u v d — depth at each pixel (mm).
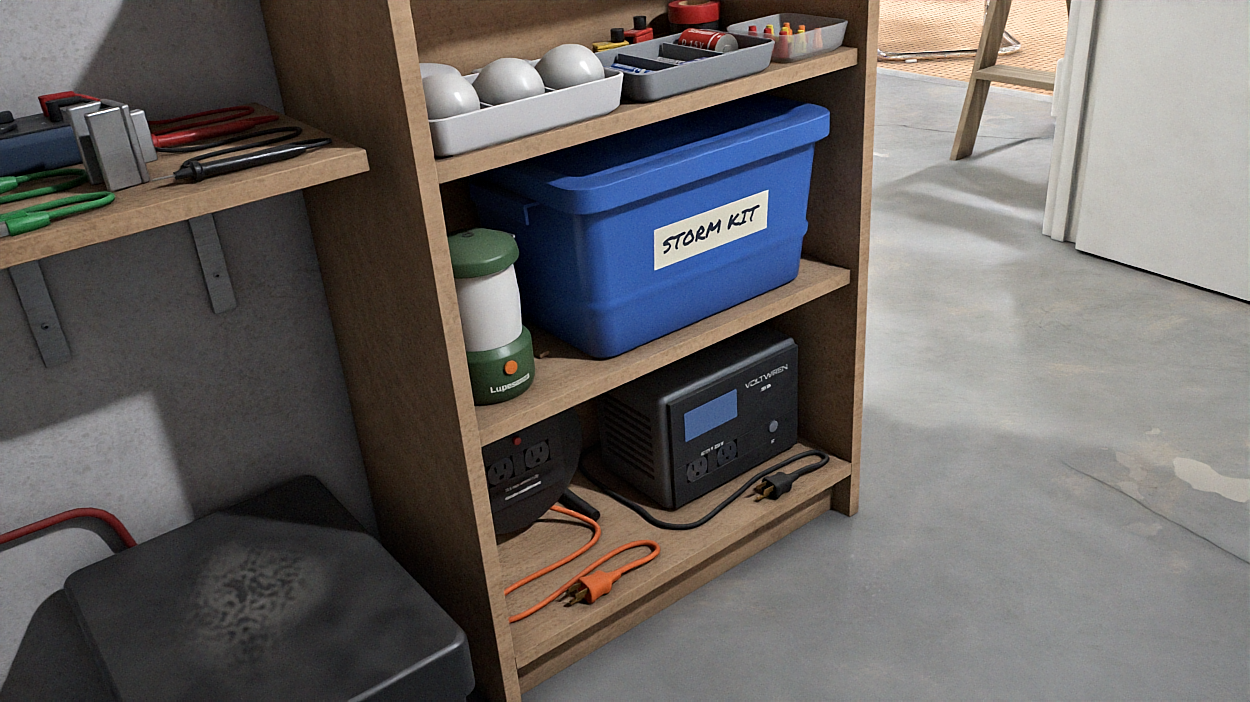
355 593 966
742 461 1334
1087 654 1152
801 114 1123
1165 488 1405
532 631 1122
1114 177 1989
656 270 1065
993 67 2620
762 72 1052
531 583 1192
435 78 862
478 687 1166
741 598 1274
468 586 1075
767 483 1299
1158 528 1333
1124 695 1097
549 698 1152
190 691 870
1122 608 1211
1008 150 2721
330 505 1095
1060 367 1711
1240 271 1847
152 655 912
